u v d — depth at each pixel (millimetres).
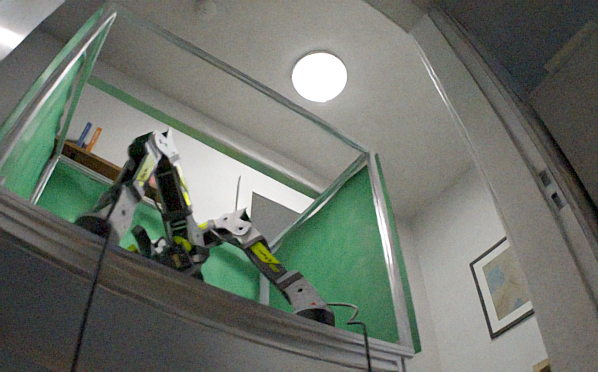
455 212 2733
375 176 1272
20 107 673
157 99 2304
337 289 1256
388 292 1055
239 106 2440
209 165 2219
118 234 722
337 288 1258
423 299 2563
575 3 1966
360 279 1166
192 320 649
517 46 2180
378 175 1289
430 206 2976
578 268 689
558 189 823
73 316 735
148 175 902
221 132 2462
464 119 1191
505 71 1834
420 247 2881
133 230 989
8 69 1728
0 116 1551
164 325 735
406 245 2860
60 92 988
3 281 670
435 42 1487
